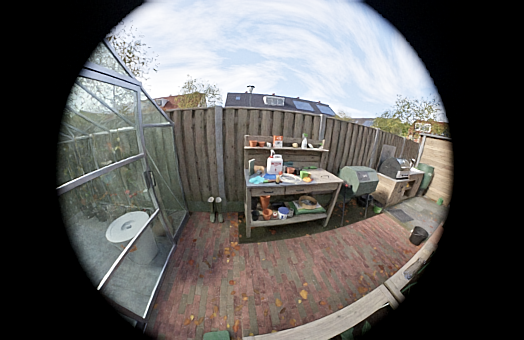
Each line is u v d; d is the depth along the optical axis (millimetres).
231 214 2133
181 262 1147
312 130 1919
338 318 362
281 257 1333
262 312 739
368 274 908
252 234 1710
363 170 1649
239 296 879
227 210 2203
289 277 1073
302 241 1565
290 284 995
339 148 2065
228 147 1818
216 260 1256
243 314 717
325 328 331
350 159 2187
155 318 522
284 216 1686
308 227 1829
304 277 1055
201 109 1584
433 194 2004
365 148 2155
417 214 1635
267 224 1617
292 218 1733
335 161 2148
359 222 1800
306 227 1832
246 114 1691
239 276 1090
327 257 1264
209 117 1635
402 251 1015
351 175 1702
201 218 1960
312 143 1886
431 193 2078
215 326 594
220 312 715
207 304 767
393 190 1889
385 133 2144
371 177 1629
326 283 946
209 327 577
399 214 1769
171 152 1717
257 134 1808
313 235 1654
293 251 1413
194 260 1210
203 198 2053
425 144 2295
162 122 1559
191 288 886
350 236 1537
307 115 1793
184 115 1569
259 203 2107
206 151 1824
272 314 718
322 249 1395
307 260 1264
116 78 483
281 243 1549
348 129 1958
